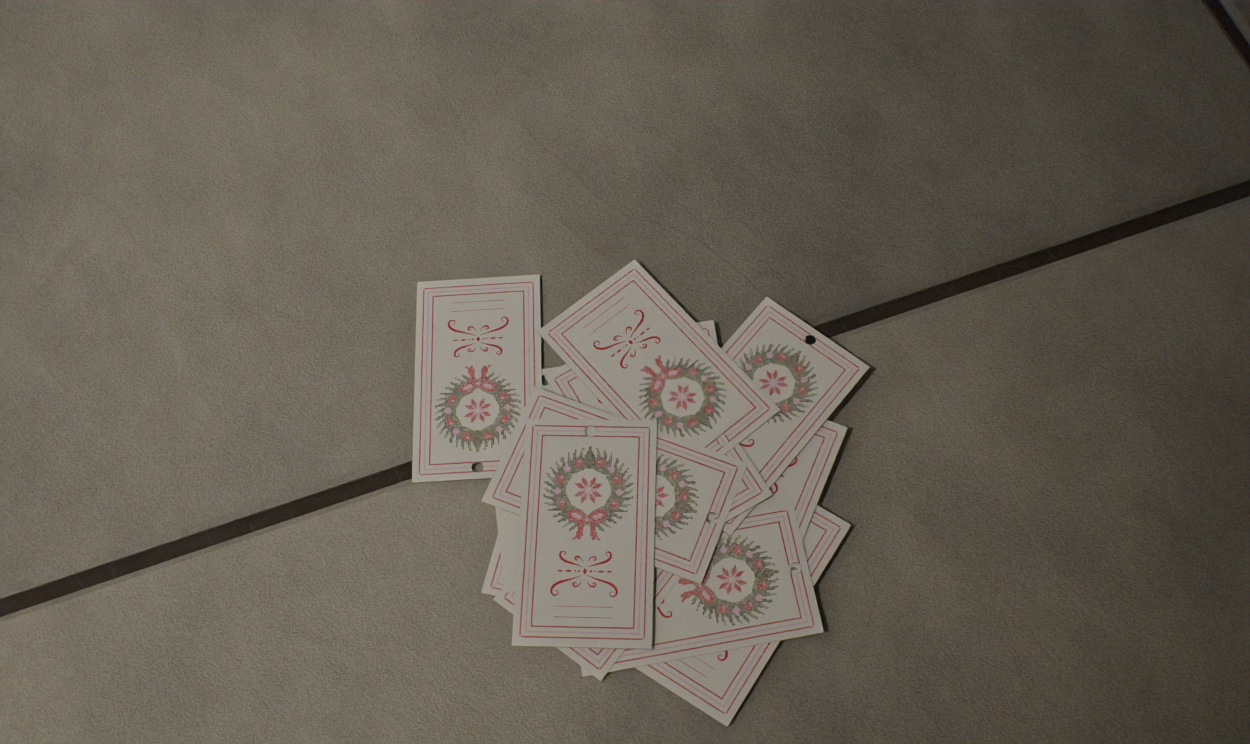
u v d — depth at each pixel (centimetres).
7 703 49.0
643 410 52.6
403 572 50.8
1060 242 56.2
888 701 48.4
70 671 49.4
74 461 52.8
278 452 52.8
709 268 55.9
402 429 53.1
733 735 48.0
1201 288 55.1
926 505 51.4
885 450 52.4
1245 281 55.2
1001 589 50.0
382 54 60.7
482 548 51.1
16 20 62.0
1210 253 55.7
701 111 59.1
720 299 55.2
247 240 56.9
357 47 60.9
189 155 58.7
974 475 51.9
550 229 56.8
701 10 61.4
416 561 50.9
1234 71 59.4
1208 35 60.3
